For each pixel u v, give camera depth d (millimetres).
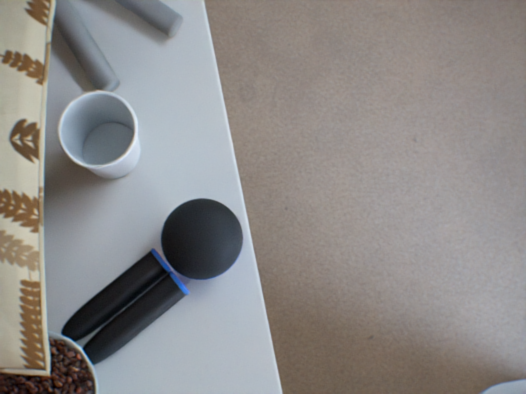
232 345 967
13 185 804
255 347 966
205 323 971
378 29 1799
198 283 978
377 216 1738
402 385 1687
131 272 956
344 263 1724
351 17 1804
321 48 1794
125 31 1025
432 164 1754
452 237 1731
